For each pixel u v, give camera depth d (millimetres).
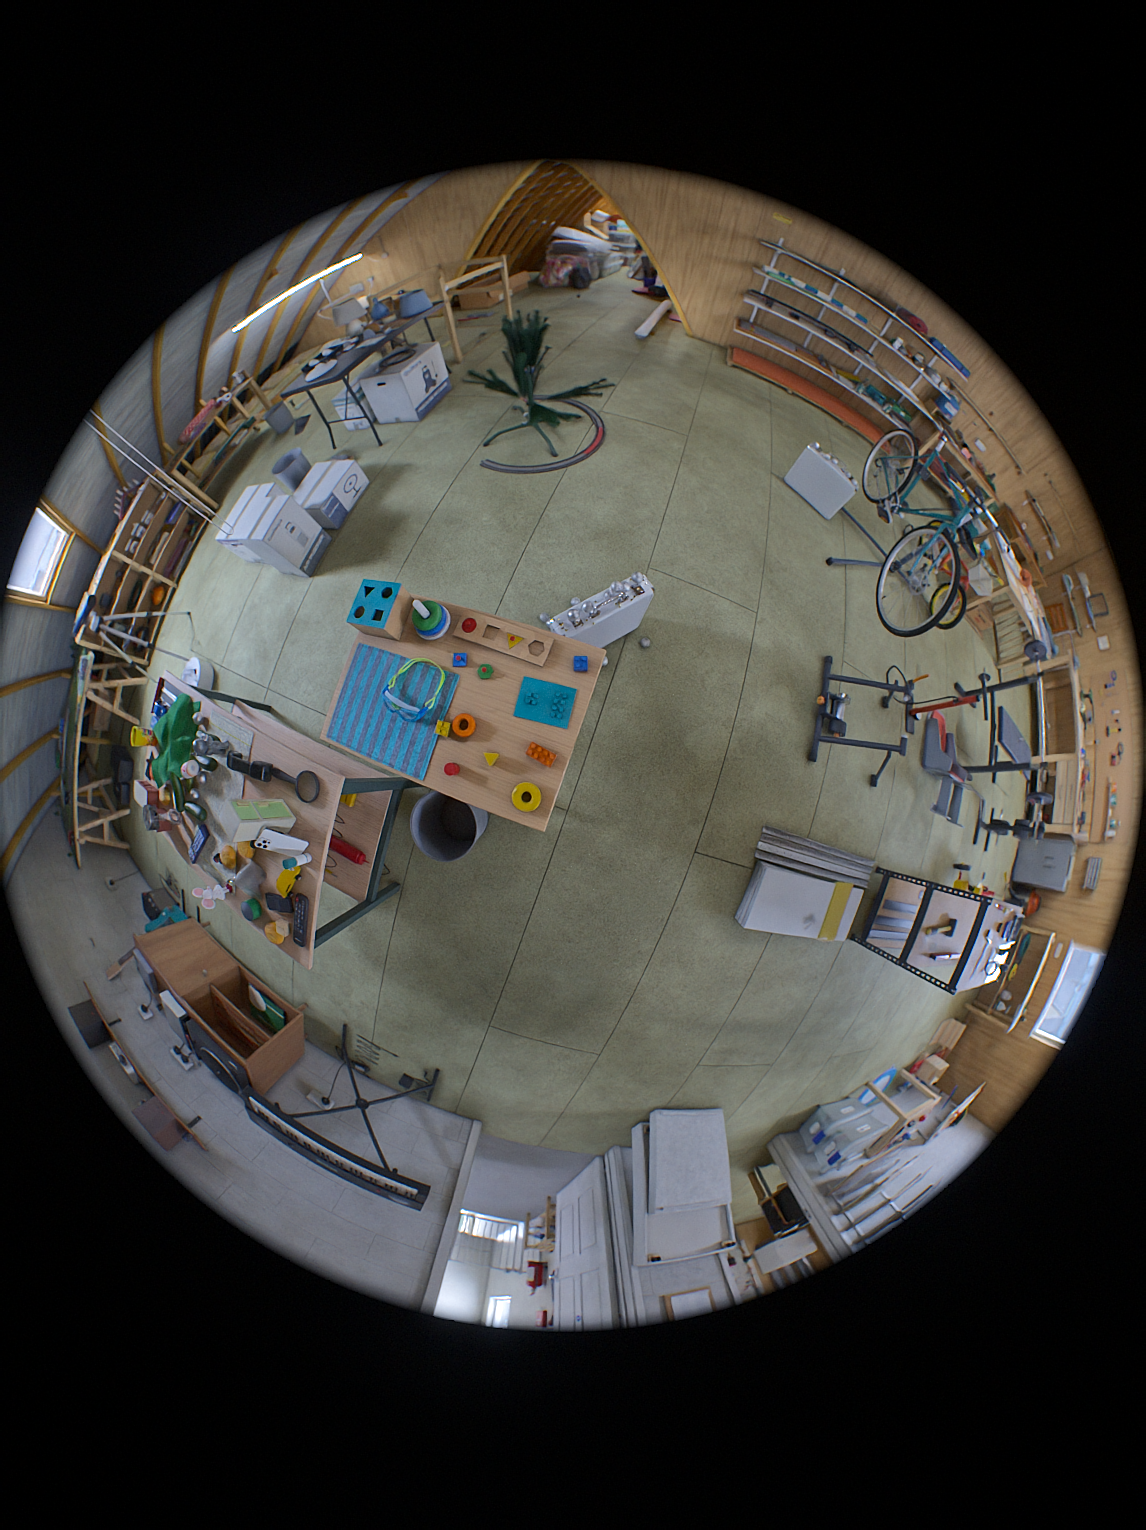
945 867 1458
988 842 1429
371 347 952
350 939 1458
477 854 1494
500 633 1035
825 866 1476
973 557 876
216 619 1595
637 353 1763
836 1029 1388
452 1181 812
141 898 1253
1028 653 830
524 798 1015
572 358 1748
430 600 990
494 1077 1396
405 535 1609
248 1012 1256
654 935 1464
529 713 1028
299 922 733
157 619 1543
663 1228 519
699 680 1546
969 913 971
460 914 1473
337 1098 1078
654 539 1599
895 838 1483
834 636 1566
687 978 1445
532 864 1491
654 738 1528
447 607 1057
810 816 1499
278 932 716
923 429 1244
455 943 1462
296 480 1518
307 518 1355
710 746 1525
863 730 1529
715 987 1438
